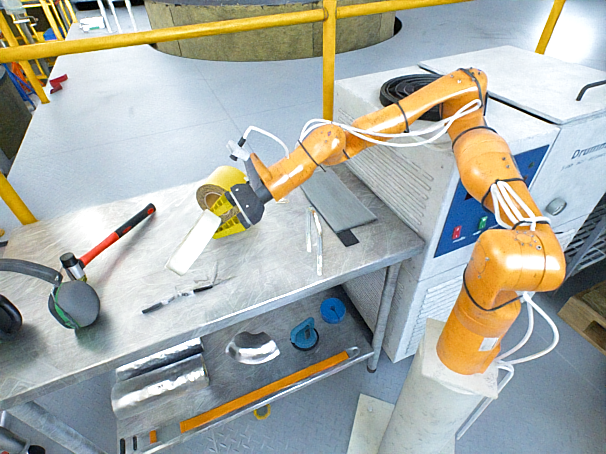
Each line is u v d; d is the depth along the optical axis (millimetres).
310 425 1328
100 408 1403
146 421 1174
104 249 914
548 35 1572
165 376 1170
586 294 1517
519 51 1306
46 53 901
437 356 696
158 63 2585
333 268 876
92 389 1463
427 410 754
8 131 2634
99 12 4399
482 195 592
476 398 668
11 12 2816
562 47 2528
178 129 1708
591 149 982
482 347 593
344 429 1313
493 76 1111
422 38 2862
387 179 1047
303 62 2475
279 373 1284
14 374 692
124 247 962
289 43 2532
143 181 1361
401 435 926
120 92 2139
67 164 1484
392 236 957
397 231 972
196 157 1490
